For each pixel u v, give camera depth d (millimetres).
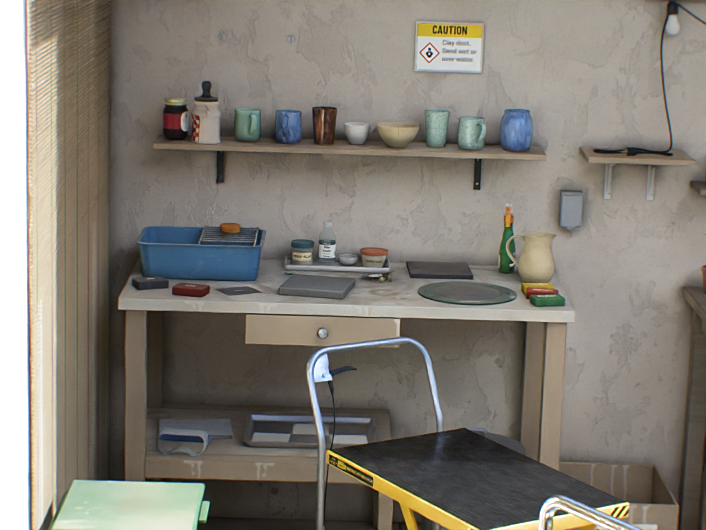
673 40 5957
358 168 6038
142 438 5589
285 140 5868
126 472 5612
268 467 5614
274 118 6001
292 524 6243
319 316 5495
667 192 6063
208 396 6200
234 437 5840
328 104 5993
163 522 4546
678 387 6206
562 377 5558
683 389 6207
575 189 6059
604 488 6241
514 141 5849
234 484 6267
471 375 6191
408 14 5933
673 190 6062
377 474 4782
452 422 6226
